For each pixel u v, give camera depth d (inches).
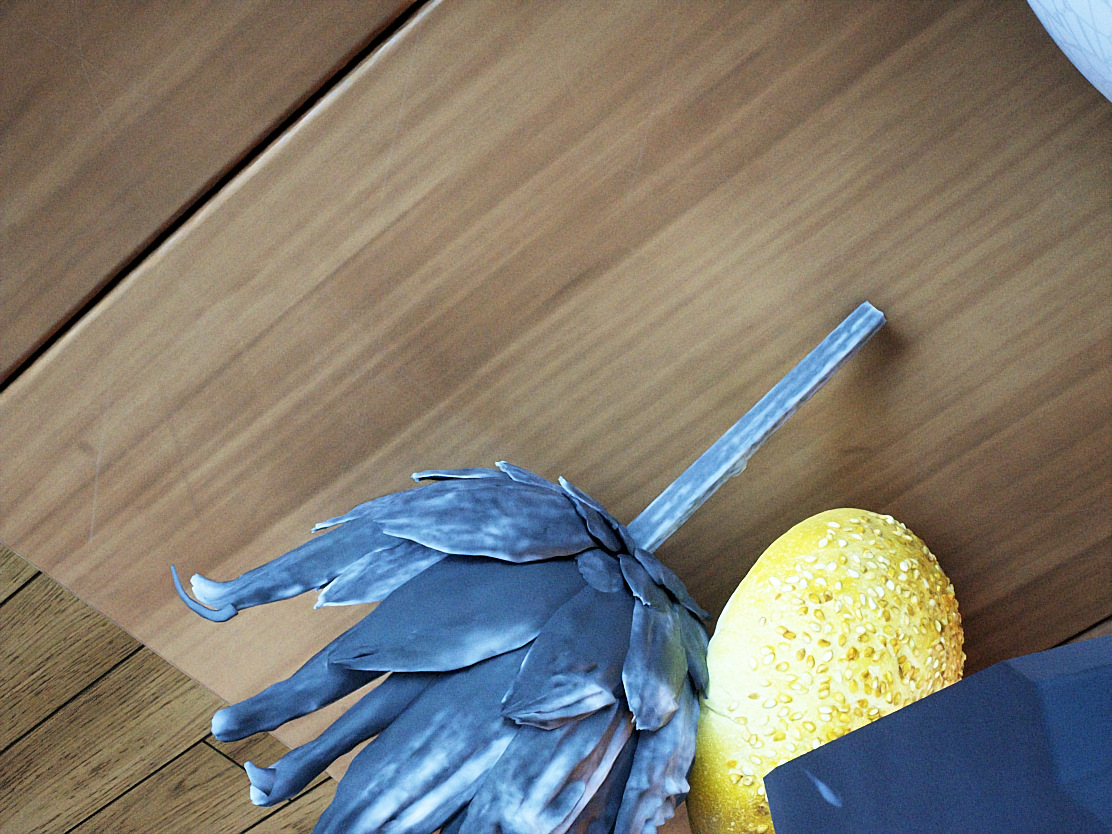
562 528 10.07
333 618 12.87
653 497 12.01
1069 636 12.86
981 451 11.67
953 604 11.36
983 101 9.93
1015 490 11.90
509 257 10.72
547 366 11.28
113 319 11.09
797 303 10.90
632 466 11.83
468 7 9.61
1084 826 3.17
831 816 5.19
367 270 10.80
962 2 9.52
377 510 10.04
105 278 10.89
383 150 10.23
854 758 4.78
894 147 10.14
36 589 51.83
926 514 12.06
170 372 11.37
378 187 10.40
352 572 10.01
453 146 10.21
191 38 9.76
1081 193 10.32
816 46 9.73
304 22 9.69
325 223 10.58
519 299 10.93
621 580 10.19
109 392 11.49
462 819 9.40
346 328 11.10
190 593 12.73
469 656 9.53
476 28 9.70
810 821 5.47
